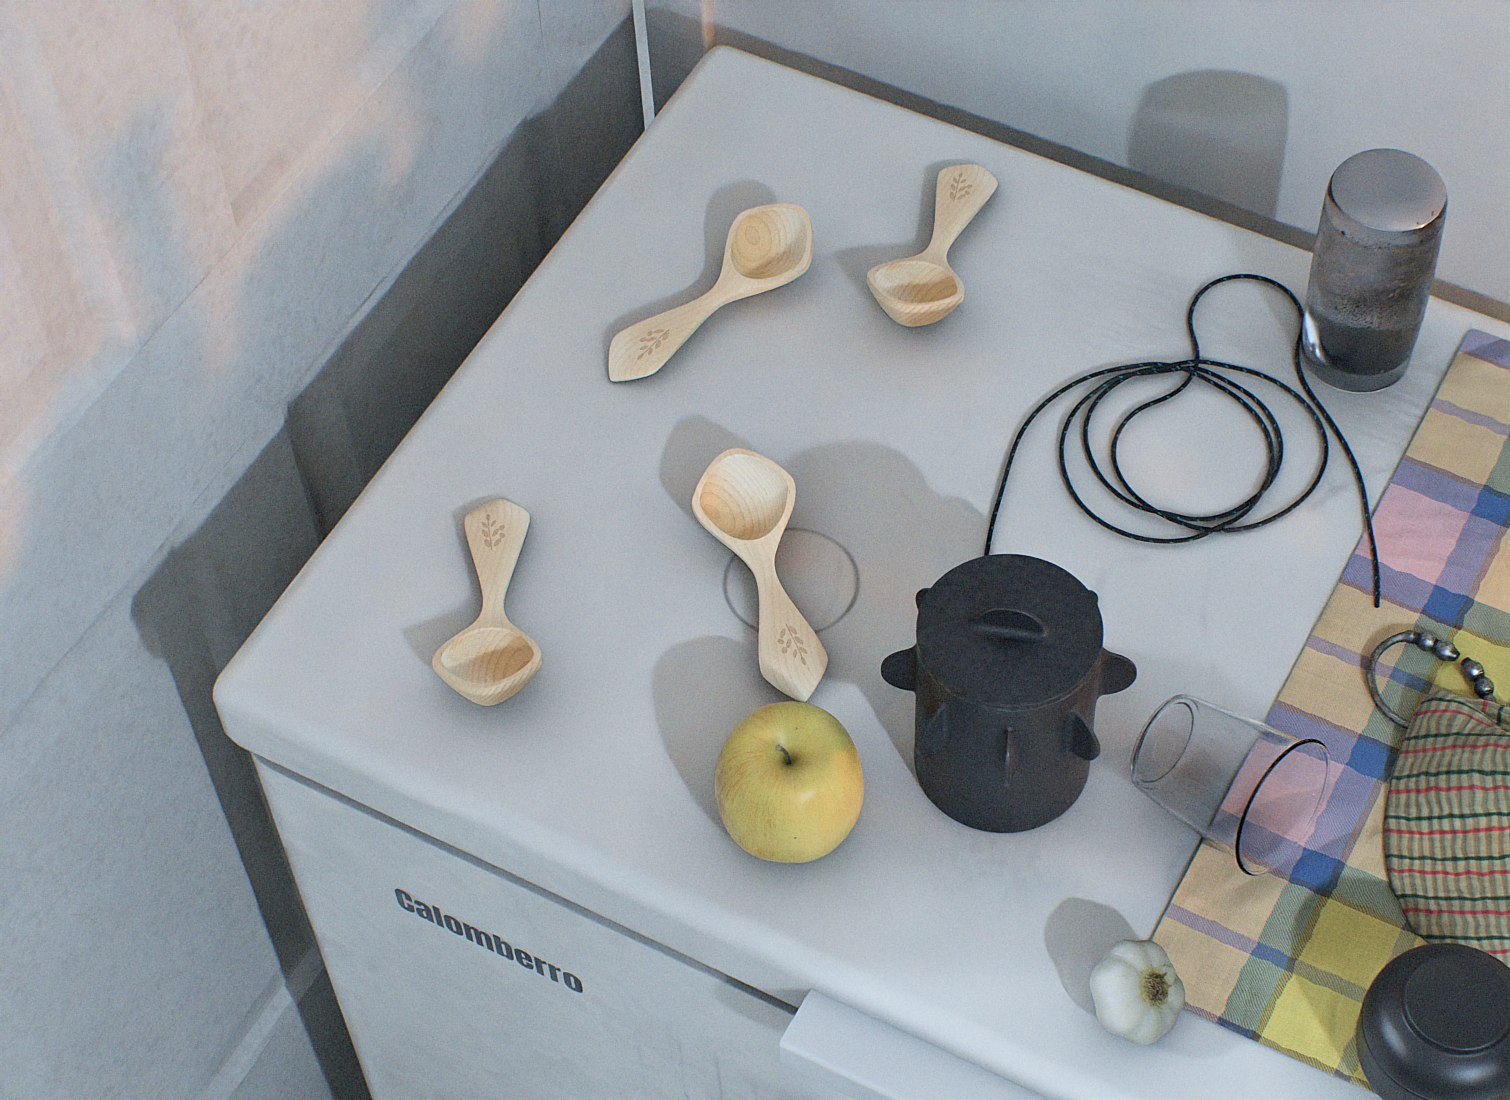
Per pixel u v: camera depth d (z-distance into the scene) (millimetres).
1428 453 1543
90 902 1731
